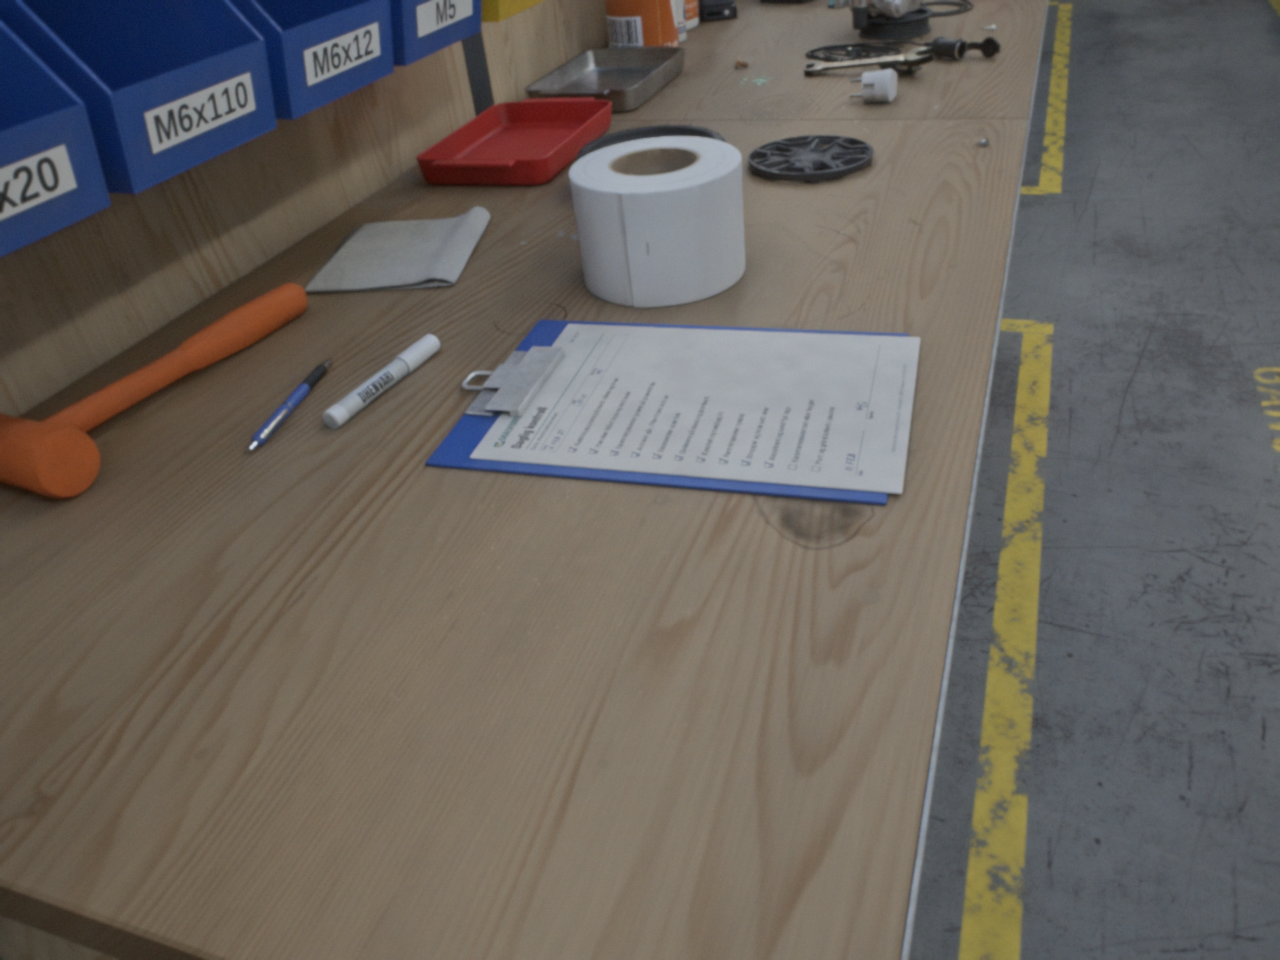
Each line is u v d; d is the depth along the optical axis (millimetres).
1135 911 1296
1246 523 1902
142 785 477
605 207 825
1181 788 1439
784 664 500
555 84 1534
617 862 416
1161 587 1782
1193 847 1362
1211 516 1929
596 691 497
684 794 441
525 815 440
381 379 775
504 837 432
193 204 961
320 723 498
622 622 537
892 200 1021
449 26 937
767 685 489
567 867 416
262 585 596
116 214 881
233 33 708
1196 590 1767
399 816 447
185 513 669
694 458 655
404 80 1254
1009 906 1317
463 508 641
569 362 786
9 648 571
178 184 941
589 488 646
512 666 518
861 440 653
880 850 408
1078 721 1555
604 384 751
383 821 445
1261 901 1291
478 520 629
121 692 531
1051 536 1927
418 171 1276
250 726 501
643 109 1419
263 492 681
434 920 403
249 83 702
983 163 1086
